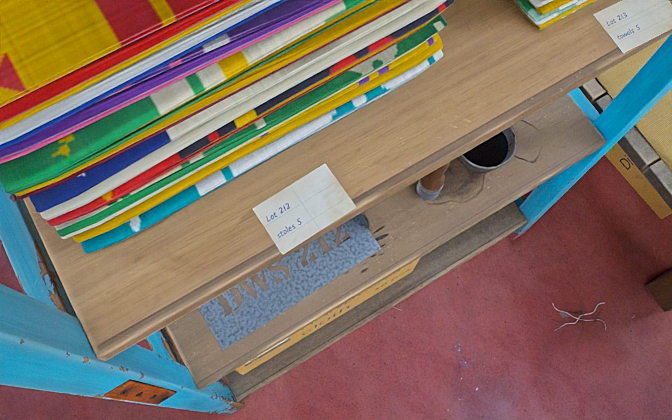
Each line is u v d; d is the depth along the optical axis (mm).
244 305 843
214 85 363
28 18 297
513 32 544
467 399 1307
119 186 405
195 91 357
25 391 1302
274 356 1194
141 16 298
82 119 338
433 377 1321
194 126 397
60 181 377
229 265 472
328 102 482
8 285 1375
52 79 291
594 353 1342
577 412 1302
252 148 471
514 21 548
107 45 293
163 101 353
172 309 460
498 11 551
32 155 344
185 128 394
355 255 868
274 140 486
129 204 435
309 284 854
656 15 551
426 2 439
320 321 1139
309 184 494
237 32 344
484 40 541
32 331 358
